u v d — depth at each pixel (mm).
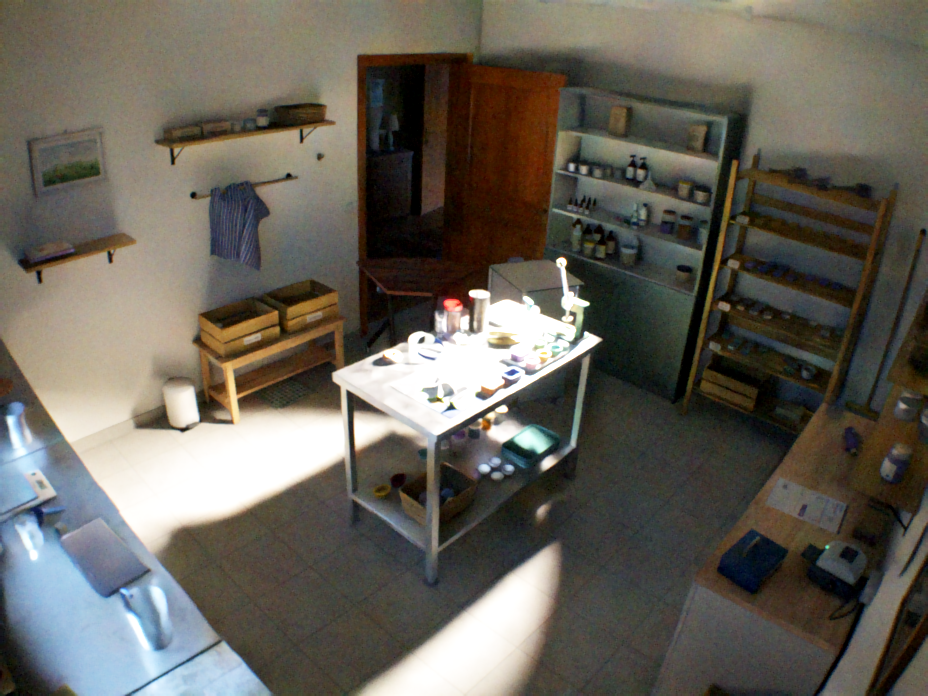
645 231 4343
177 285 3839
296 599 2838
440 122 8048
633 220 4488
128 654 1513
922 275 3429
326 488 3550
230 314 4118
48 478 2092
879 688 729
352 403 2988
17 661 1420
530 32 4711
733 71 3828
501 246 5266
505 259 5279
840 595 1926
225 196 3788
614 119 4312
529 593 2960
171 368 3989
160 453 3702
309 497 3473
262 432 3973
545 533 3328
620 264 4556
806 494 2411
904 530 1715
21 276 3082
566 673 2564
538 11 4605
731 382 4126
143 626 1478
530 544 3252
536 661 2616
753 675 1984
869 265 3272
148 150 3409
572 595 2956
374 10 4200
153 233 3606
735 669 2029
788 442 4136
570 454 3616
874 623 1352
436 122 7958
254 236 3965
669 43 4043
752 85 3778
